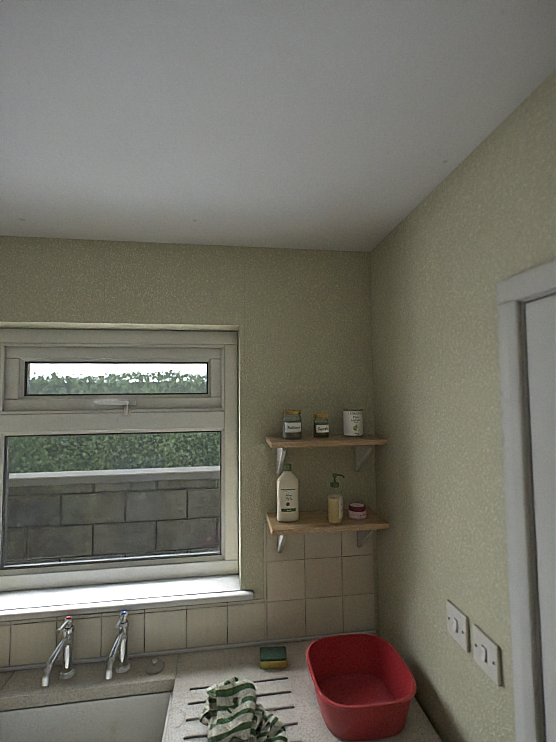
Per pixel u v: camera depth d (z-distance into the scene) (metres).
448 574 1.034
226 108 0.783
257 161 0.962
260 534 1.462
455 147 0.916
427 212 1.137
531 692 0.742
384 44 0.643
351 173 1.019
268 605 1.444
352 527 1.317
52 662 1.160
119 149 0.911
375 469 1.536
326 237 1.436
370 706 1.007
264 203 1.175
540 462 0.733
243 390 1.483
